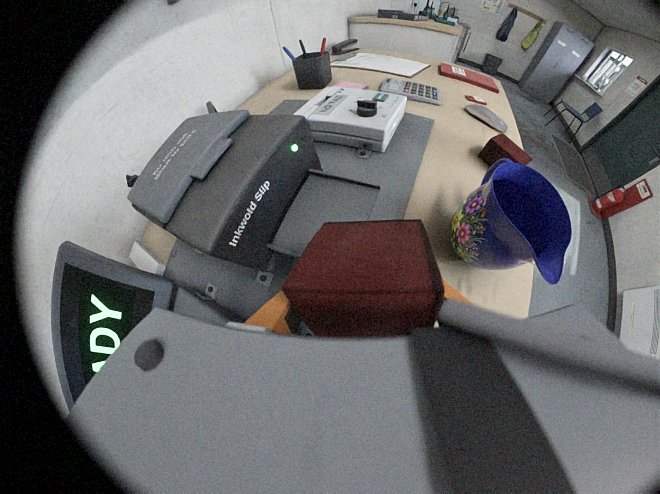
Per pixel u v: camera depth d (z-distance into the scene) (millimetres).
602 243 1234
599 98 1037
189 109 183
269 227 141
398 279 55
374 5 397
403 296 52
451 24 511
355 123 218
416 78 386
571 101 1643
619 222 1083
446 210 251
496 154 259
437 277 55
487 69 2122
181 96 143
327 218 162
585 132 1508
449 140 299
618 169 1078
